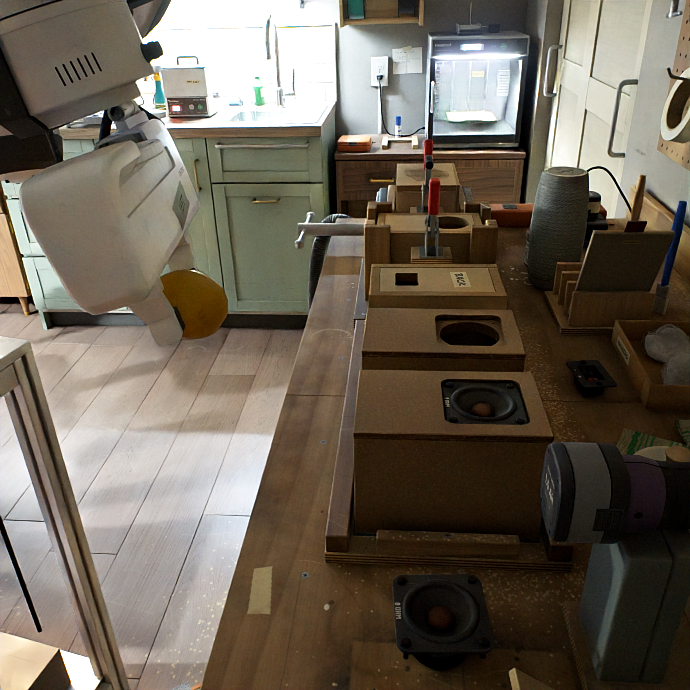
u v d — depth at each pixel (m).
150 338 2.873
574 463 0.400
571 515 0.398
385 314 0.723
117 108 0.445
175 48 2.864
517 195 2.648
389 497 0.564
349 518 0.579
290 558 0.581
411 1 2.536
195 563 1.735
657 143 1.293
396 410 0.559
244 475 2.044
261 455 2.130
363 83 2.874
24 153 0.744
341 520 0.576
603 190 1.718
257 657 0.496
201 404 2.403
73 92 0.349
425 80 2.847
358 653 0.497
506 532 0.573
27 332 2.957
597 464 0.398
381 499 0.566
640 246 0.843
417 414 0.553
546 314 0.994
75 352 2.779
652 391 0.755
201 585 1.670
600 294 0.903
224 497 1.958
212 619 1.578
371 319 0.713
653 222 1.229
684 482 0.397
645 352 0.879
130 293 0.341
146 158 0.389
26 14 0.331
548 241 1.017
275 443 0.729
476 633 0.464
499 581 0.553
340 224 1.268
